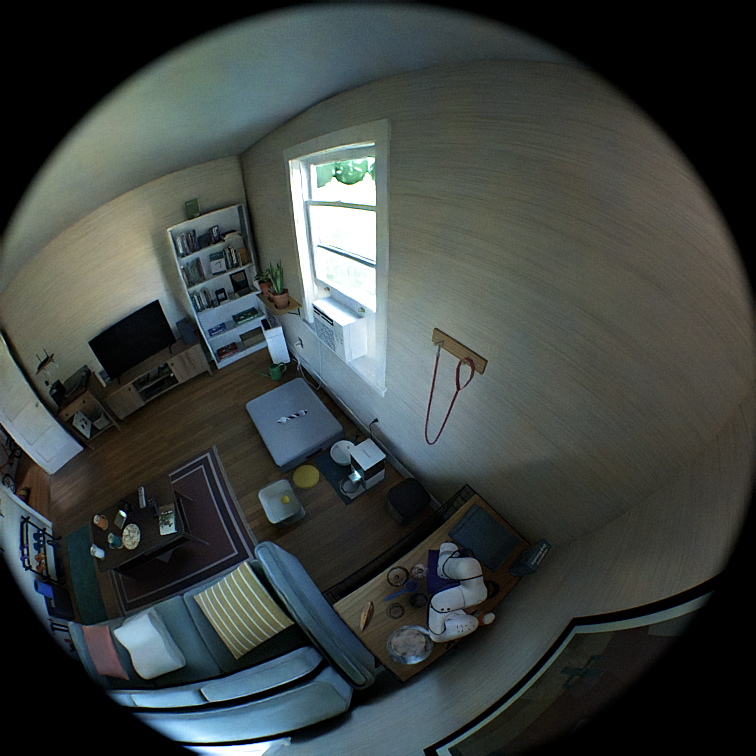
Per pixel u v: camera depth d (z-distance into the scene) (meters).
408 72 0.387
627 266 0.353
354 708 0.555
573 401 0.654
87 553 1.180
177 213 1.772
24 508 0.780
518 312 0.699
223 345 3.069
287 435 2.120
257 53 0.183
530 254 0.569
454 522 1.145
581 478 0.706
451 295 0.888
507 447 0.986
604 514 0.638
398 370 1.417
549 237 0.495
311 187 1.368
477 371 0.938
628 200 0.256
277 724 0.351
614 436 0.553
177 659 0.587
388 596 0.884
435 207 0.728
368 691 0.713
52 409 1.617
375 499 1.897
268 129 1.080
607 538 0.551
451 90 0.372
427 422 1.342
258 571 1.127
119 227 1.406
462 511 1.181
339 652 0.761
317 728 0.414
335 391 2.441
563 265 0.505
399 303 1.147
